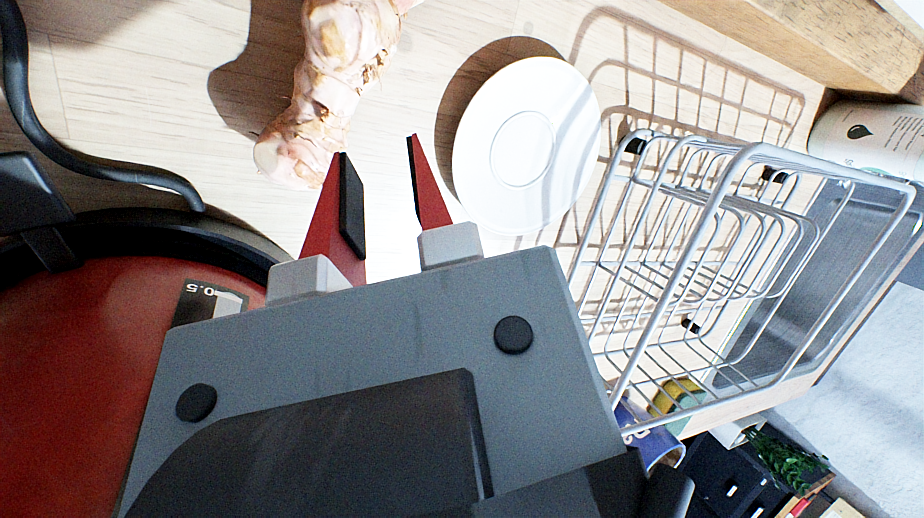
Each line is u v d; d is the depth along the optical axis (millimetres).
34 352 124
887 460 2555
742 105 351
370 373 61
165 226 182
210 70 180
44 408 109
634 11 260
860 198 549
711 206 218
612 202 338
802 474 2678
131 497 56
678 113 322
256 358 65
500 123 248
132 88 171
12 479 94
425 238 85
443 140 245
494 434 53
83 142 173
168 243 189
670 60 292
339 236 102
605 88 279
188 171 195
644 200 355
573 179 288
